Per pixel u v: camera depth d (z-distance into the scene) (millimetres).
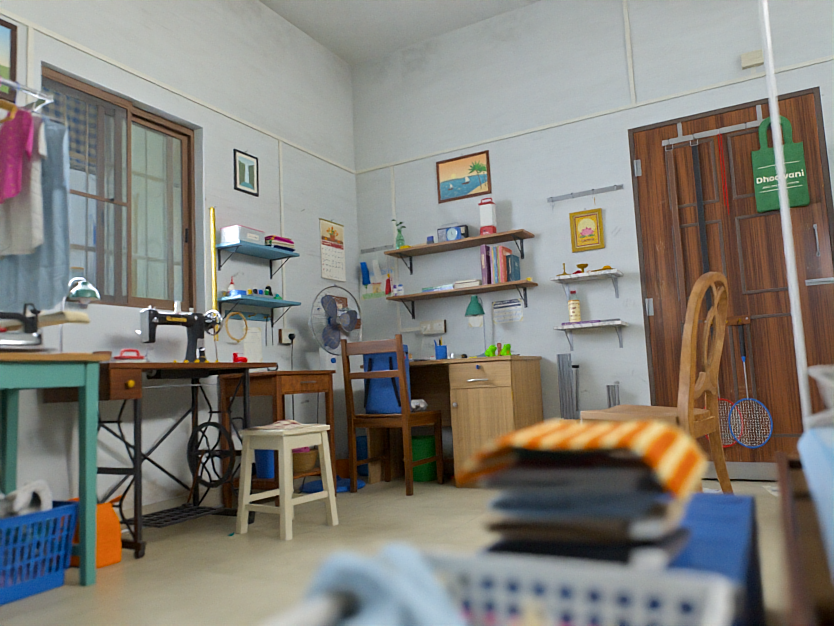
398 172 4658
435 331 4385
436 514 2996
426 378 4339
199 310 3458
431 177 4520
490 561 846
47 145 2375
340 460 4321
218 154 3620
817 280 3338
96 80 2979
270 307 3867
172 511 2931
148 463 3036
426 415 3766
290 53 4285
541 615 636
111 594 2031
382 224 4698
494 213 4152
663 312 3702
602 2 3996
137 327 3051
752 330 3472
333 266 4477
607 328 3852
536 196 4127
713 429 2695
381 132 4755
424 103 4588
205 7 3636
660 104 3785
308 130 4382
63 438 2687
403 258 4590
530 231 4132
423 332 4413
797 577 693
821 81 3388
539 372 3981
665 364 3678
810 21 3431
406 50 4693
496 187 4269
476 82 4393
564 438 968
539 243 4096
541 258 4083
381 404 3732
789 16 3482
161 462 3100
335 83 4726
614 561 948
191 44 3517
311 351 4191
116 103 3112
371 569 725
